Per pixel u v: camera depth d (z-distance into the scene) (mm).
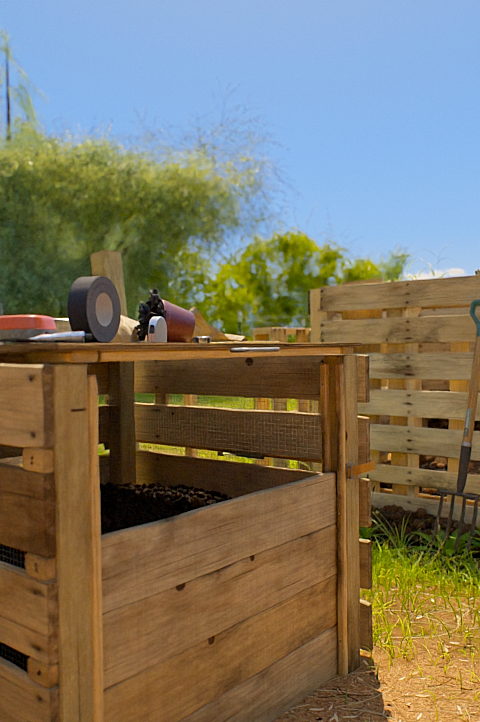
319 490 1777
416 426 3263
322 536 1789
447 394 3115
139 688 1293
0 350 1214
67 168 13224
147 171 14487
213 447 2308
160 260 15857
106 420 2464
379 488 3400
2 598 1198
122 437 2432
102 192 13285
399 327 3260
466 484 3070
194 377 2356
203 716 1433
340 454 1820
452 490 3113
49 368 1111
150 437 2509
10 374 1160
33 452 1123
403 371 3253
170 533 1355
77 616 1150
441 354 3128
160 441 2475
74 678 1146
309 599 1743
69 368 1136
